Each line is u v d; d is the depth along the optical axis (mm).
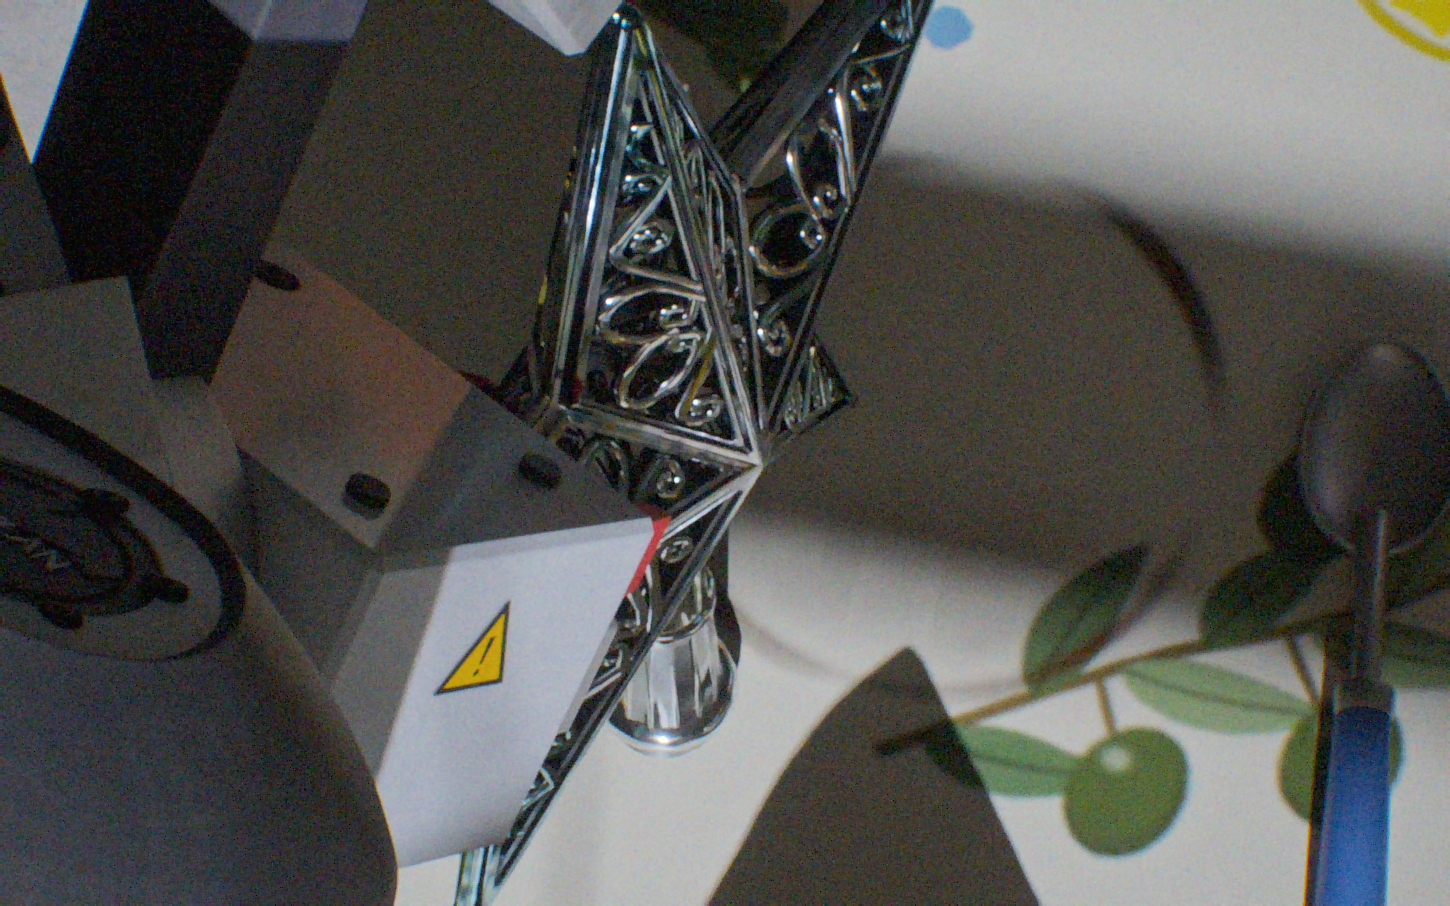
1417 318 819
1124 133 842
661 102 613
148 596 408
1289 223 831
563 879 765
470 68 854
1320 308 821
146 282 529
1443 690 779
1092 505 801
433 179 841
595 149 615
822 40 683
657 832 769
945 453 807
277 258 617
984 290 825
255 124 526
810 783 773
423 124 848
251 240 541
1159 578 793
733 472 679
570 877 765
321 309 607
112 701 388
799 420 724
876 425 811
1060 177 838
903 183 838
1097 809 769
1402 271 825
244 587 415
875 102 691
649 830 770
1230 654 784
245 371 574
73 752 383
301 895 395
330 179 842
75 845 379
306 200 840
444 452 580
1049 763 774
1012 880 763
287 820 397
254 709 402
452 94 851
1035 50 853
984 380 815
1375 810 750
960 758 775
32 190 526
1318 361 815
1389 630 786
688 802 772
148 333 536
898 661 785
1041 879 763
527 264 831
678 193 628
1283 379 813
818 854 766
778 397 684
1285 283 824
